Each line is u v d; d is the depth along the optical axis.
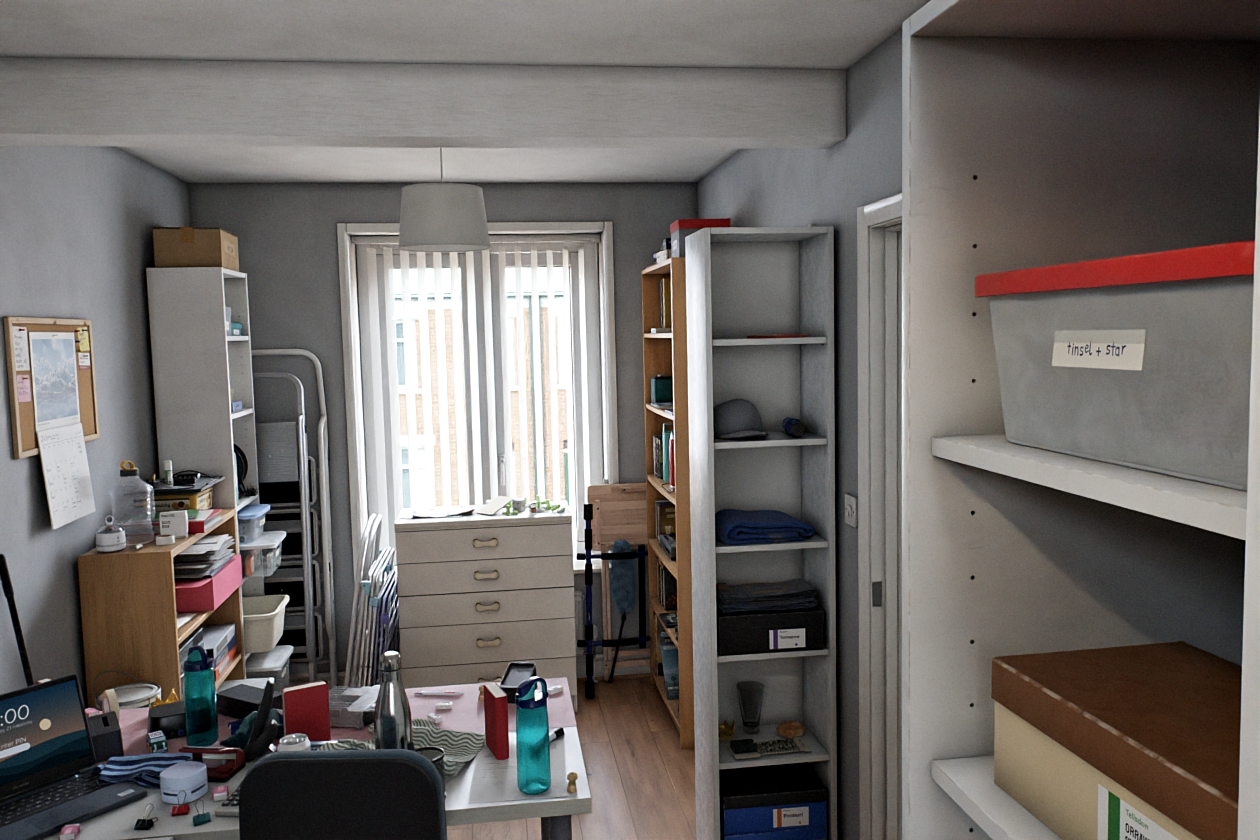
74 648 3.140
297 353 4.568
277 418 4.639
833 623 2.968
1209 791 0.648
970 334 0.943
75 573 3.166
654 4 2.192
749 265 3.122
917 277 0.931
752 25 2.359
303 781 1.881
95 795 2.151
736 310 3.128
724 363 3.137
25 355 2.856
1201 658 0.898
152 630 3.188
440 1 2.141
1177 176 0.959
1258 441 0.511
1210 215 0.967
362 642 4.061
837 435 2.956
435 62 2.614
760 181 3.696
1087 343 0.742
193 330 3.892
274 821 1.889
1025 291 0.798
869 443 2.697
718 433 2.977
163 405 3.900
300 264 4.597
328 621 4.570
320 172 4.290
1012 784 0.889
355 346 4.753
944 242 0.932
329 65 2.588
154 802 2.144
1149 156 0.953
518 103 2.663
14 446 2.786
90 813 2.072
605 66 2.687
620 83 2.696
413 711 2.624
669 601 4.602
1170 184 0.958
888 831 2.781
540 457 4.961
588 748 4.123
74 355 3.182
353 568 4.745
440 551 4.324
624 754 4.056
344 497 4.712
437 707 2.631
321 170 4.240
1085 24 0.889
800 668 3.256
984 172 0.931
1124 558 0.984
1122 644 0.992
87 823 2.058
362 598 4.232
